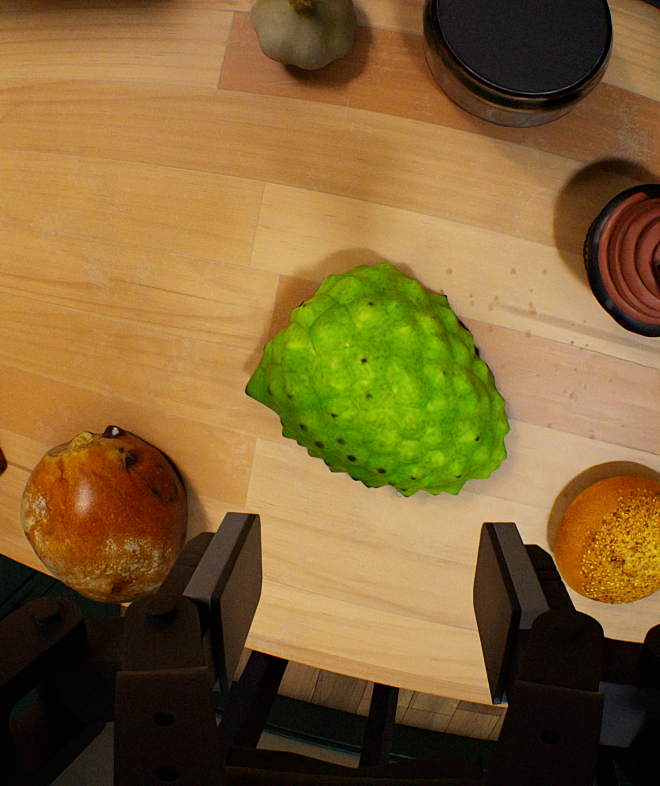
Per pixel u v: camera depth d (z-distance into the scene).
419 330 0.256
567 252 0.272
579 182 0.263
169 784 0.052
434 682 0.346
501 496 0.308
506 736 0.059
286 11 0.233
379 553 0.329
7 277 0.330
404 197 0.280
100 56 0.287
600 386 0.285
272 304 0.305
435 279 0.288
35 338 0.336
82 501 0.293
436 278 0.287
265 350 0.289
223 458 0.332
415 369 0.252
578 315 0.279
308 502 0.329
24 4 0.286
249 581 0.124
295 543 0.337
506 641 0.096
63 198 0.311
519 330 0.286
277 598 0.349
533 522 0.309
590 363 0.283
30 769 0.074
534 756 0.056
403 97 0.268
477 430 0.265
